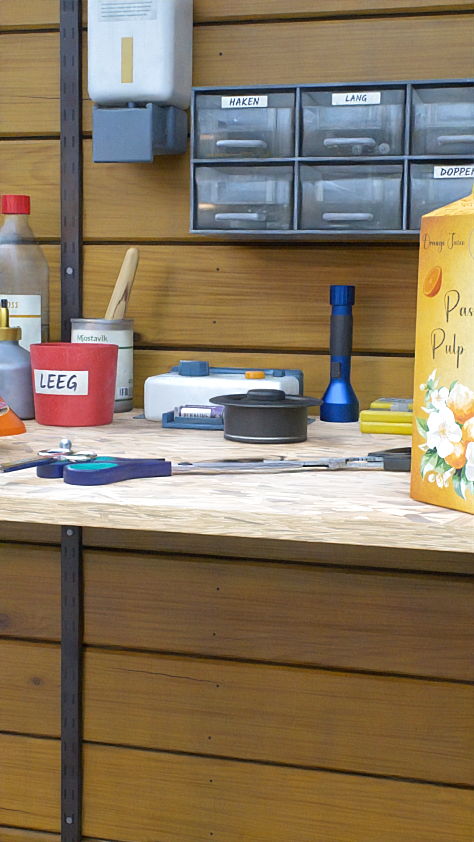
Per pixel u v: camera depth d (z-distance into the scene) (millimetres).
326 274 1408
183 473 959
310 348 1424
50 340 1507
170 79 1342
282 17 1395
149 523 818
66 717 1541
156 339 1470
